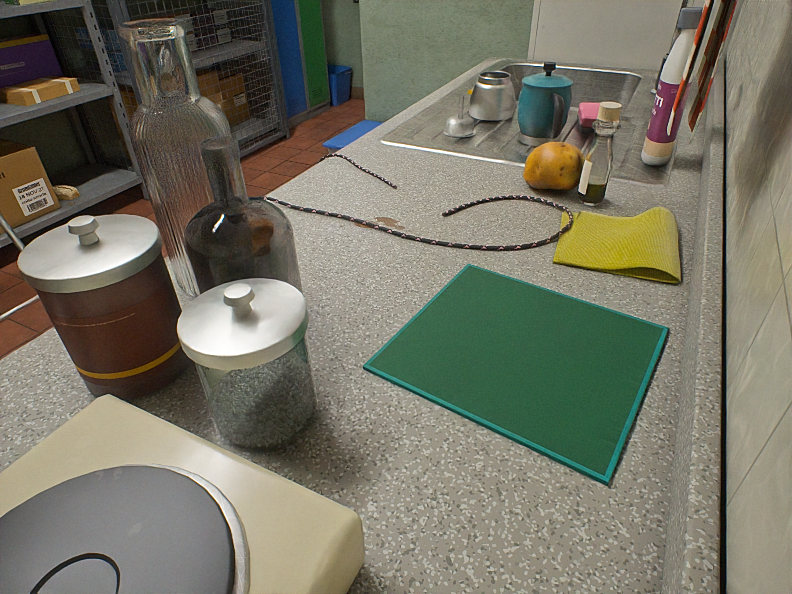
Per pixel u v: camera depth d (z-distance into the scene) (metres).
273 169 3.200
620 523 0.352
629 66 1.396
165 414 0.438
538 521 0.354
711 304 0.464
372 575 0.327
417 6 2.068
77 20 2.491
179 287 0.591
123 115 2.612
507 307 0.542
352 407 0.440
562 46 1.444
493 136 0.988
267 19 3.176
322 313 0.546
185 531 0.280
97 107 2.948
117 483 0.305
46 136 2.744
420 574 0.327
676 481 0.358
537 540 0.343
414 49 2.166
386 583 0.323
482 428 0.419
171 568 0.264
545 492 0.372
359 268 0.616
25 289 2.190
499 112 1.045
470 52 2.069
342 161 0.890
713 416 0.361
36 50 2.479
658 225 0.632
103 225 0.432
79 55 2.789
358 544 0.303
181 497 0.297
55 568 0.266
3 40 2.384
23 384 0.470
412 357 0.483
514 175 0.828
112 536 0.279
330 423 0.427
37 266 0.383
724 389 0.412
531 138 0.933
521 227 0.689
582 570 0.327
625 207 0.730
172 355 0.455
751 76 0.716
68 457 0.334
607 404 0.432
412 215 0.723
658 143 0.813
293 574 0.272
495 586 0.320
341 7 4.064
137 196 2.920
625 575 0.324
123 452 0.337
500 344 0.495
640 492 0.370
